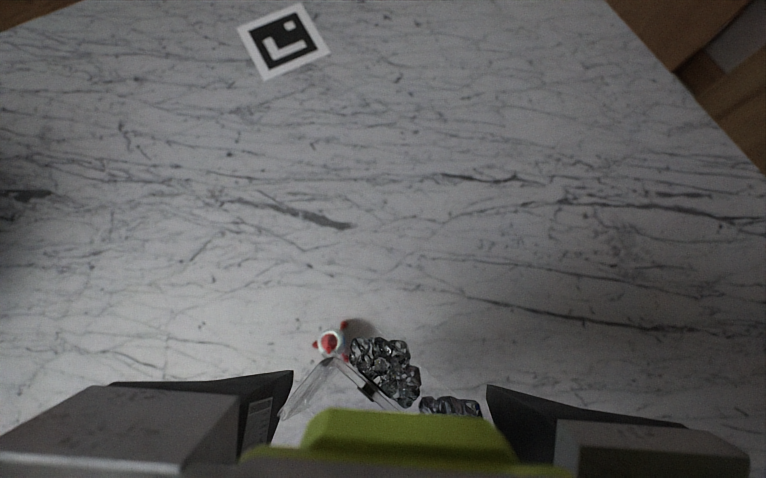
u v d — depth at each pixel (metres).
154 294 0.373
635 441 0.087
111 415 0.082
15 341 0.358
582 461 0.084
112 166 0.410
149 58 0.449
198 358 0.357
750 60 0.849
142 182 0.405
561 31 0.469
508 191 0.409
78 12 0.466
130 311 0.368
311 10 0.472
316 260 0.384
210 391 0.102
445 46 0.460
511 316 0.372
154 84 0.439
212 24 0.464
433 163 0.416
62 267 0.379
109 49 0.451
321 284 0.378
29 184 0.402
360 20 0.469
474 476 0.055
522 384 0.355
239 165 0.412
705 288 0.383
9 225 0.390
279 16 0.468
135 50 0.451
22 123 0.422
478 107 0.437
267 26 0.464
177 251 0.385
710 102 0.963
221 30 0.461
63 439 0.073
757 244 0.396
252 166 0.412
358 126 0.428
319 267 0.382
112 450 0.071
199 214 0.396
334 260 0.385
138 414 0.083
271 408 0.126
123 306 0.369
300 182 0.408
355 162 0.415
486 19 0.472
